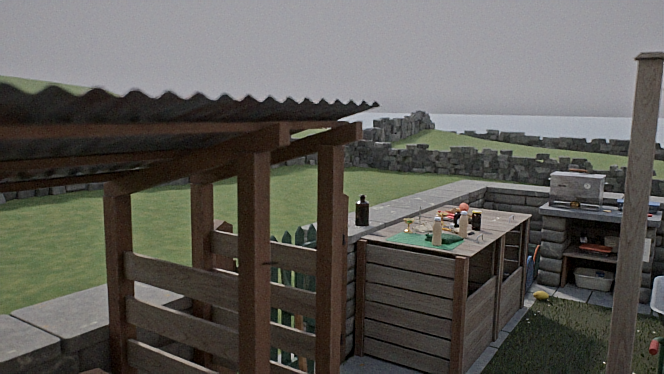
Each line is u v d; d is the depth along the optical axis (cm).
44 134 98.0
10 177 162.3
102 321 200.3
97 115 109.1
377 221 391.3
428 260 325.3
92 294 228.9
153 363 188.8
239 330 159.0
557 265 507.0
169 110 119.6
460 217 356.0
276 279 281.5
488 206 591.4
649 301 477.9
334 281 190.2
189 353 236.6
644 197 179.0
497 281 380.0
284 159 195.5
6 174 150.6
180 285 175.6
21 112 95.2
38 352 177.3
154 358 188.2
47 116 103.5
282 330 210.5
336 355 196.6
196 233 225.1
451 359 322.3
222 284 164.4
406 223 367.6
